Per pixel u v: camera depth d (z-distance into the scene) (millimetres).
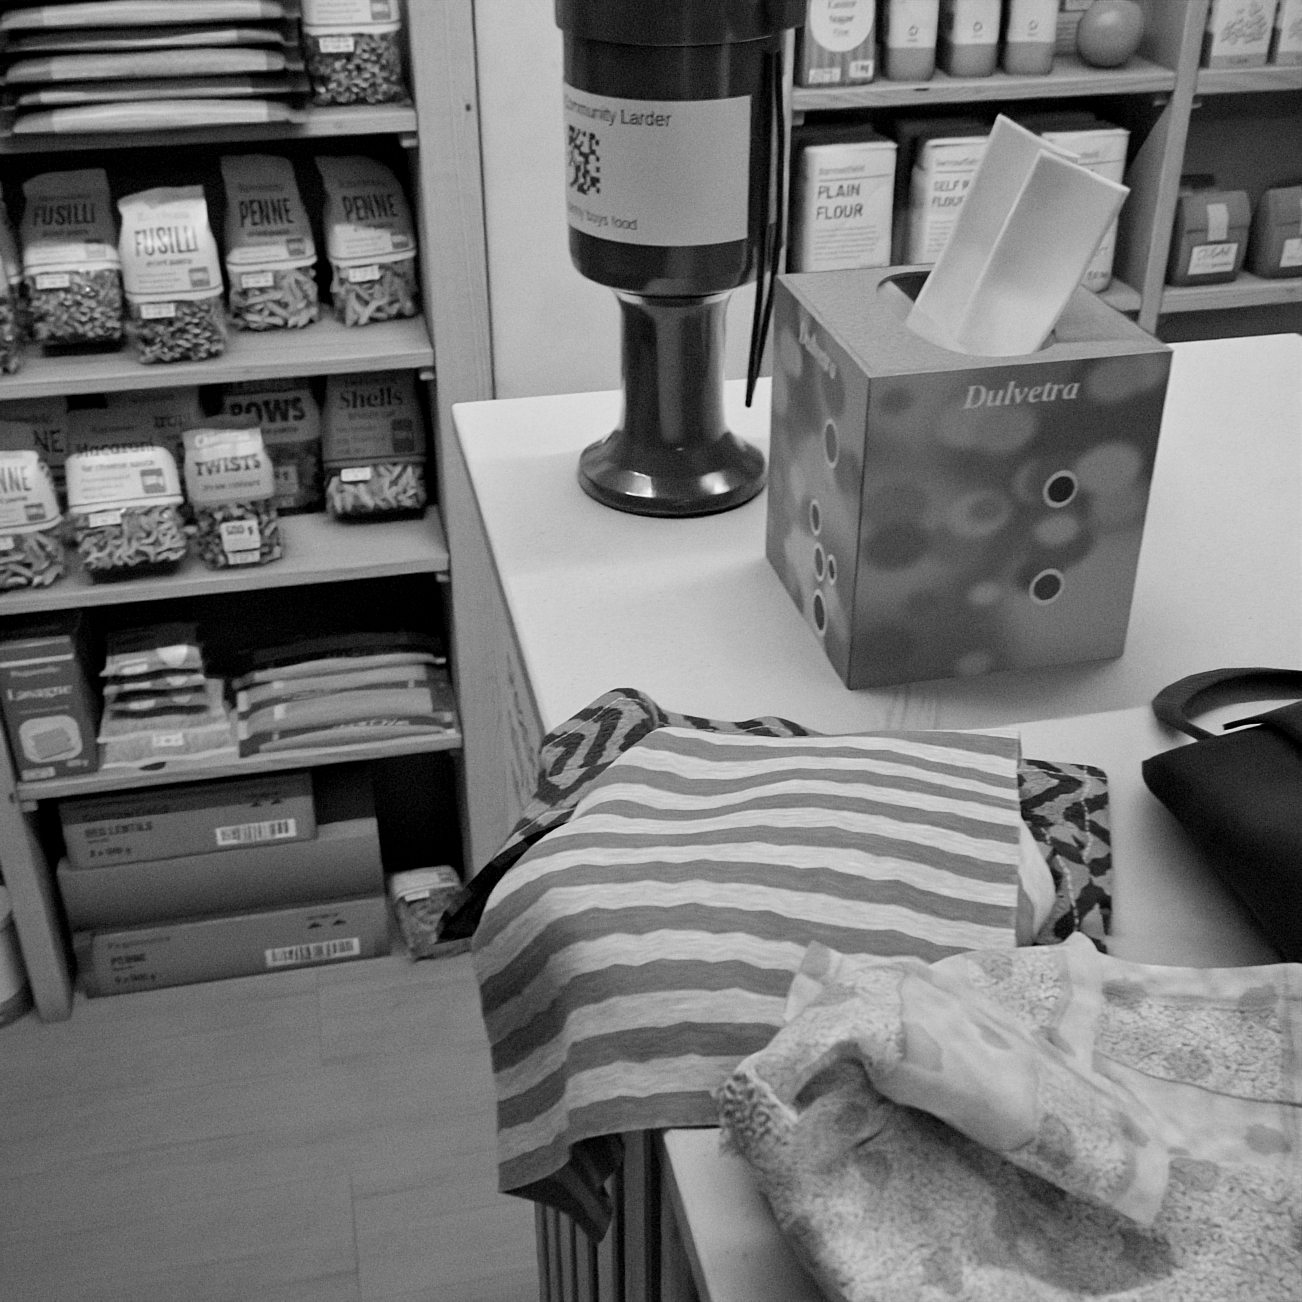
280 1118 2046
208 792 2108
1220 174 2195
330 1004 2220
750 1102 377
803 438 639
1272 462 798
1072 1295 379
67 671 1959
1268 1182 391
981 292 597
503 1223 1907
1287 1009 436
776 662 639
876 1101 396
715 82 650
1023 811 549
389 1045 2154
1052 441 586
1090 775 567
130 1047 2152
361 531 2030
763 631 659
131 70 1616
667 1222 551
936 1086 371
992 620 620
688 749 536
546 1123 500
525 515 750
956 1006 398
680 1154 428
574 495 768
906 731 549
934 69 1883
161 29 1621
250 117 1651
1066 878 500
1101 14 1838
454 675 2148
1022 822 504
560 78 1730
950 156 1877
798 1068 377
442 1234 1894
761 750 536
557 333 1871
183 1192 1947
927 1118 408
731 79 653
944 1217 378
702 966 449
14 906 2086
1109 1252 390
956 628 618
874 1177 382
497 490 773
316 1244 1882
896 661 619
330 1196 1941
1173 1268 384
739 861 475
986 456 583
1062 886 499
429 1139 2016
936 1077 371
